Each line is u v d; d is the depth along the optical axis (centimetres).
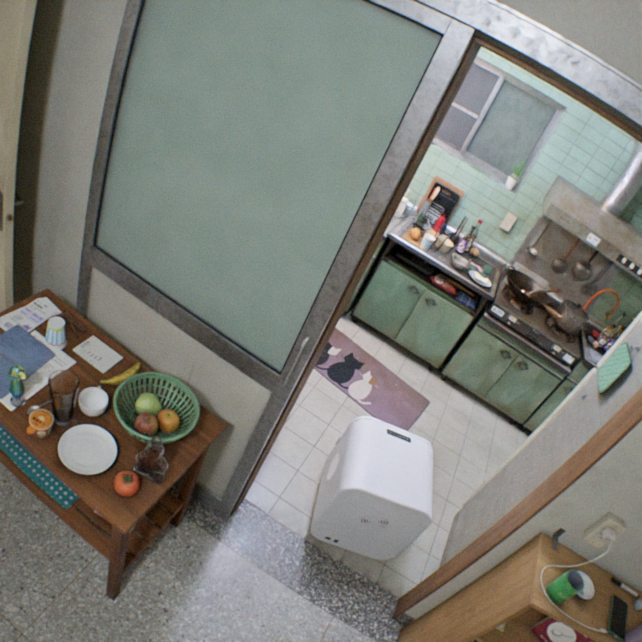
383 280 338.9
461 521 240.7
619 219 281.3
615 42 83.5
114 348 165.4
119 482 124.8
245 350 158.1
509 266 329.3
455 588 174.6
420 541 240.3
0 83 128.9
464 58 98.5
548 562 134.0
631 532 131.6
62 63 143.5
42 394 139.0
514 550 154.0
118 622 157.3
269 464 243.1
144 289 164.9
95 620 154.2
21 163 172.9
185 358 172.8
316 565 209.3
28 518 171.5
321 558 213.0
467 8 88.2
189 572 184.5
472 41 96.0
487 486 237.5
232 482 192.2
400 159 110.6
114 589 154.7
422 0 91.0
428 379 351.5
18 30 113.8
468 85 309.9
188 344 168.9
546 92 283.4
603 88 84.2
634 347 168.0
